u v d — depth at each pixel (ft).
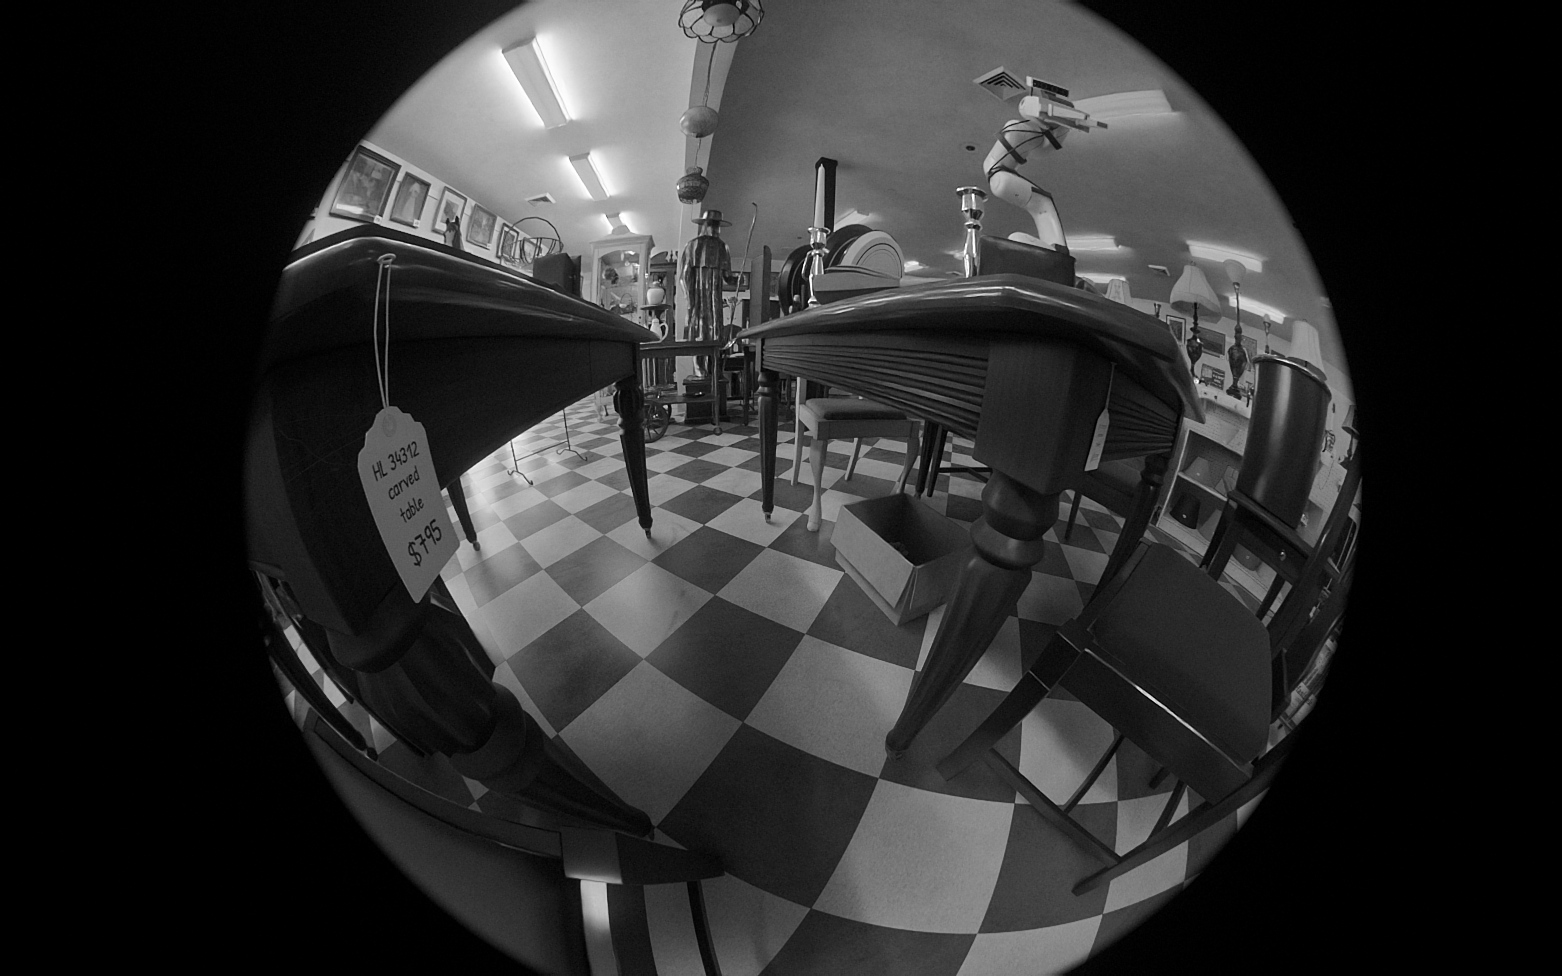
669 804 1.173
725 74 2.709
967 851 0.832
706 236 7.614
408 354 0.260
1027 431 0.677
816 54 2.704
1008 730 1.005
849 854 0.955
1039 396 0.626
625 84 2.582
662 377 14.130
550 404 1.040
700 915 0.378
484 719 0.307
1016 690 1.011
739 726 1.797
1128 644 0.661
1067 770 1.125
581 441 7.787
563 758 0.558
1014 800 1.074
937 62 2.298
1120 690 0.598
